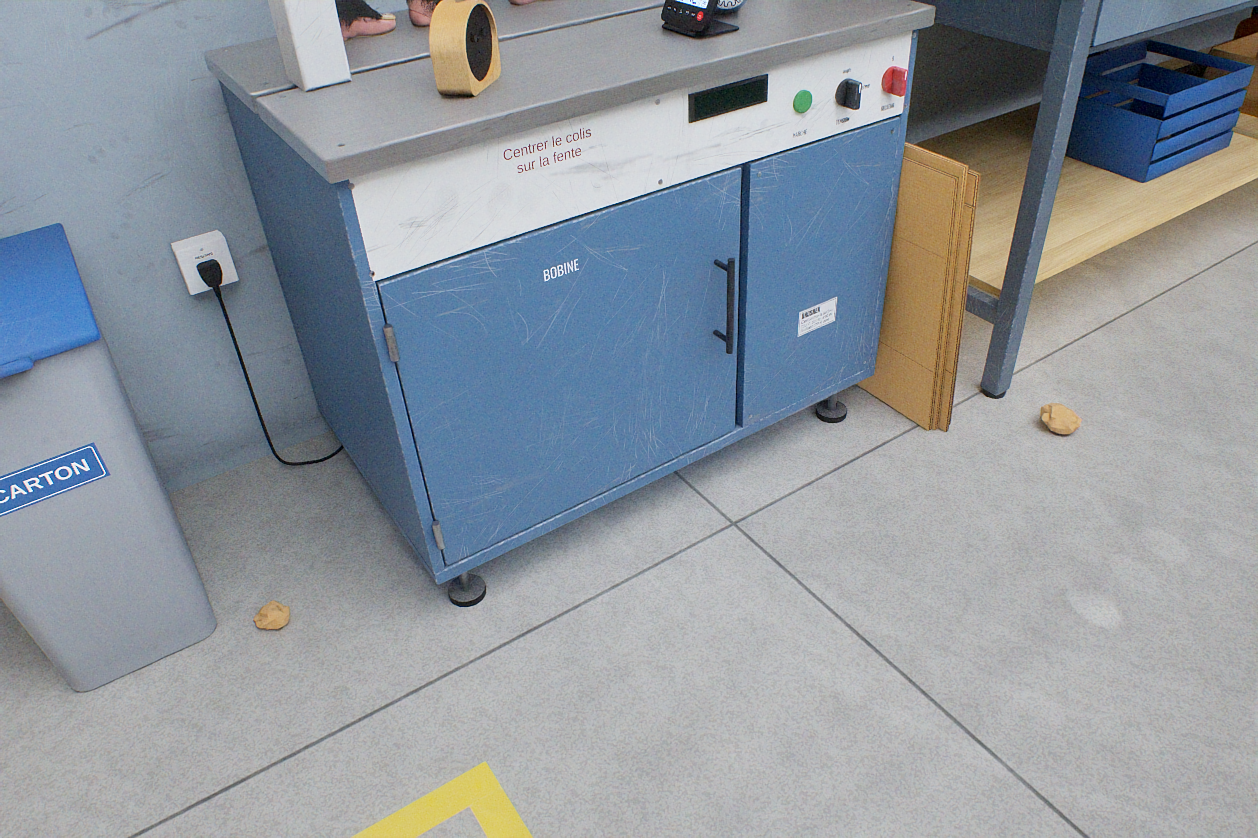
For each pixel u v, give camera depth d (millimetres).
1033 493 1674
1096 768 1232
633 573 1566
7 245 1344
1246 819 1159
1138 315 2141
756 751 1284
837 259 1583
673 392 1514
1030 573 1520
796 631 1450
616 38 1311
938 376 1749
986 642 1413
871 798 1218
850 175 1497
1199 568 1508
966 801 1206
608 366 1403
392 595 1550
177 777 1287
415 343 1189
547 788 1253
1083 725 1286
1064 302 2202
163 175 1501
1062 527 1601
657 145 1250
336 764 1296
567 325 1317
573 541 1634
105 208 1474
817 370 1708
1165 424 1814
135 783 1281
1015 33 1593
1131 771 1225
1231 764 1222
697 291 1431
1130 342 2052
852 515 1653
